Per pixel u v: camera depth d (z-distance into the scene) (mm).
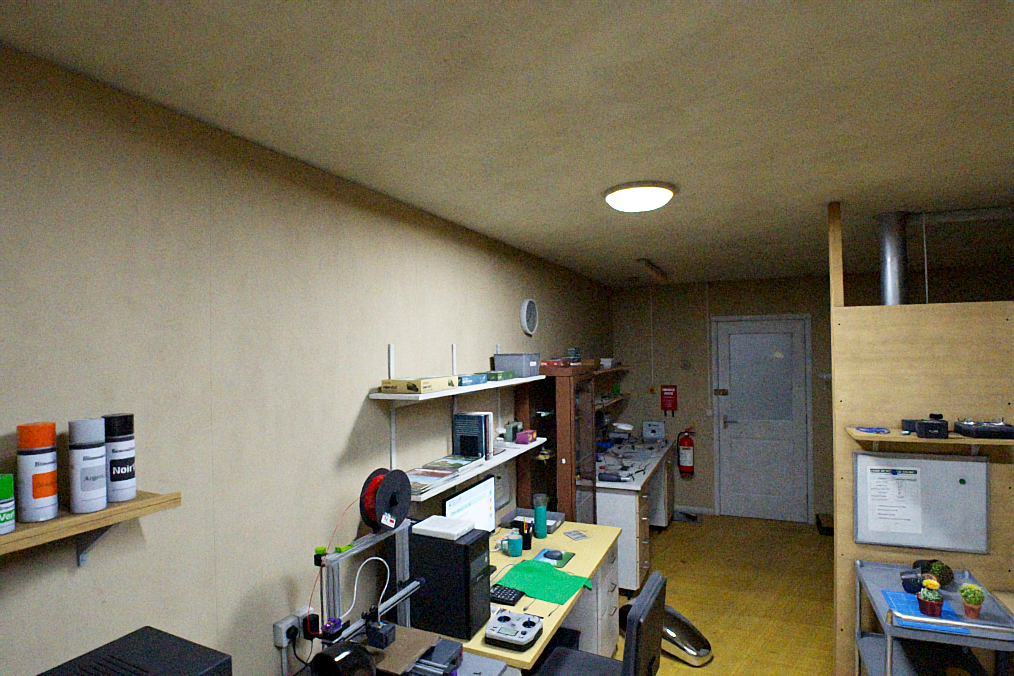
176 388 1420
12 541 919
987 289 4696
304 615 1756
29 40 1054
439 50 1164
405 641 1722
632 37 1124
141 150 1341
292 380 1795
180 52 1134
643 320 5971
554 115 1512
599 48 1166
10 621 1059
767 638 3224
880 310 2379
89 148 1227
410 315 2441
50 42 1067
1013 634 1739
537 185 2178
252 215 1658
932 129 1609
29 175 1115
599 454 4823
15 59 1087
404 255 2407
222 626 1520
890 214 2688
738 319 5558
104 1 949
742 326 5555
